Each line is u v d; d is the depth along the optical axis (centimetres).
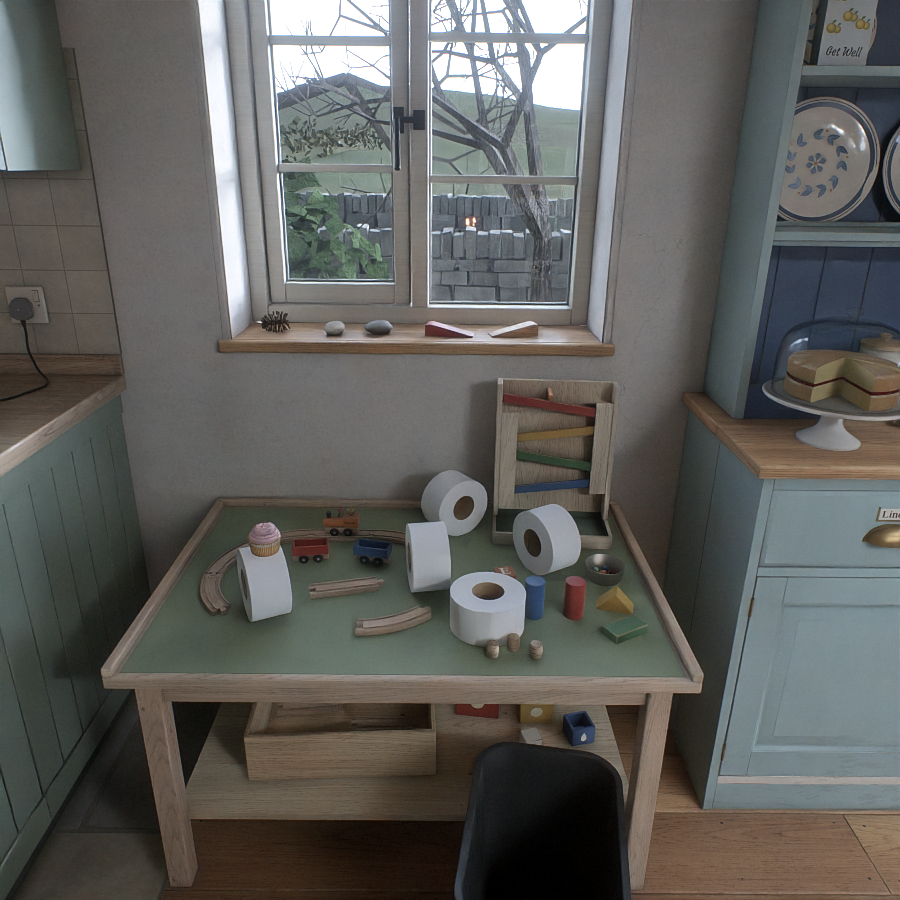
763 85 146.2
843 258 166.8
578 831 138.4
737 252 158.5
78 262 167.0
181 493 189.9
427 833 161.5
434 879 151.1
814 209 159.6
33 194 161.6
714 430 157.8
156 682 125.7
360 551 160.2
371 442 184.7
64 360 174.8
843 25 135.3
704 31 151.2
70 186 161.0
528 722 170.5
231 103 172.8
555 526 152.7
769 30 143.7
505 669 128.5
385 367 177.5
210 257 167.8
